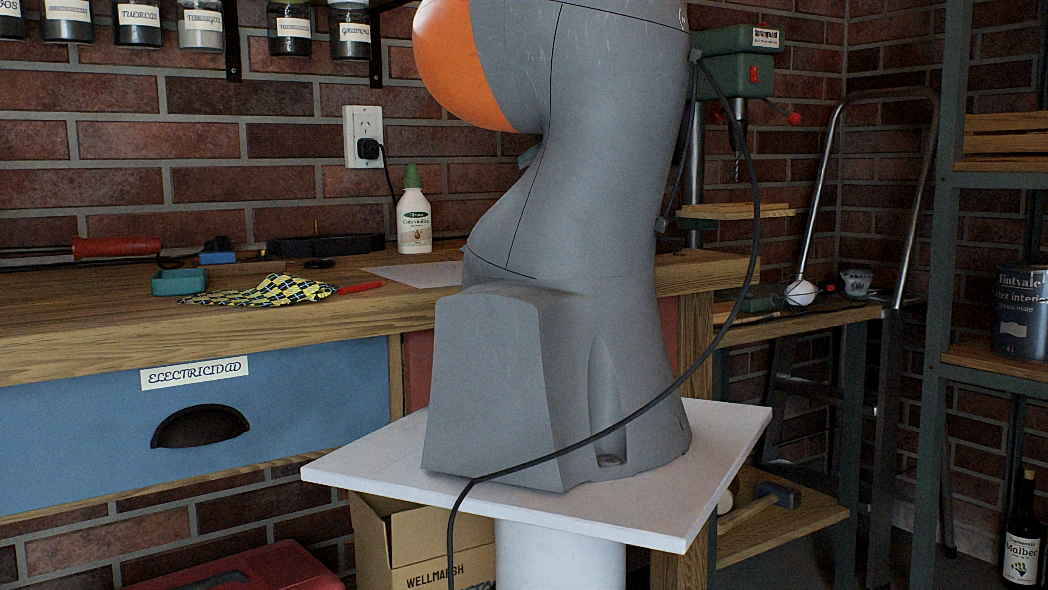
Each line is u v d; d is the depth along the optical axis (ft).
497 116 2.315
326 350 3.239
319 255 4.460
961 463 7.122
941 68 6.953
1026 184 5.227
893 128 7.364
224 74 4.670
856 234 7.776
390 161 5.296
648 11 2.072
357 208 5.181
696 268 4.062
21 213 4.209
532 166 2.240
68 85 4.236
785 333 5.323
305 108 4.928
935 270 5.776
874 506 6.419
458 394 2.146
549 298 2.101
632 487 2.123
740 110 5.879
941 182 5.678
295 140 4.919
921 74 7.080
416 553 4.387
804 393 6.935
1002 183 5.346
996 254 6.711
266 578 4.076
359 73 5.089
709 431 2.552
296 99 4.893
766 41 5.688
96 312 2.889
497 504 2.033
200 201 4.659
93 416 2.803
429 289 3.319
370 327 3.132
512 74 2.166
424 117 5.365
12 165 4.162
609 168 2.136
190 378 2.963
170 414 2.942
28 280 3.725
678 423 2.356
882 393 6.380
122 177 4.426
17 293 3.346
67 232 4.316
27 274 3.934
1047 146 5.271
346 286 3.427
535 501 2.043
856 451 6.044
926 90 6.493
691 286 4.058
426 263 4.151
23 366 2.510
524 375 2.053
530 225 2.187
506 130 2.401
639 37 2.068
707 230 6.940
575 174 2.138
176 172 4.571
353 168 5.145
